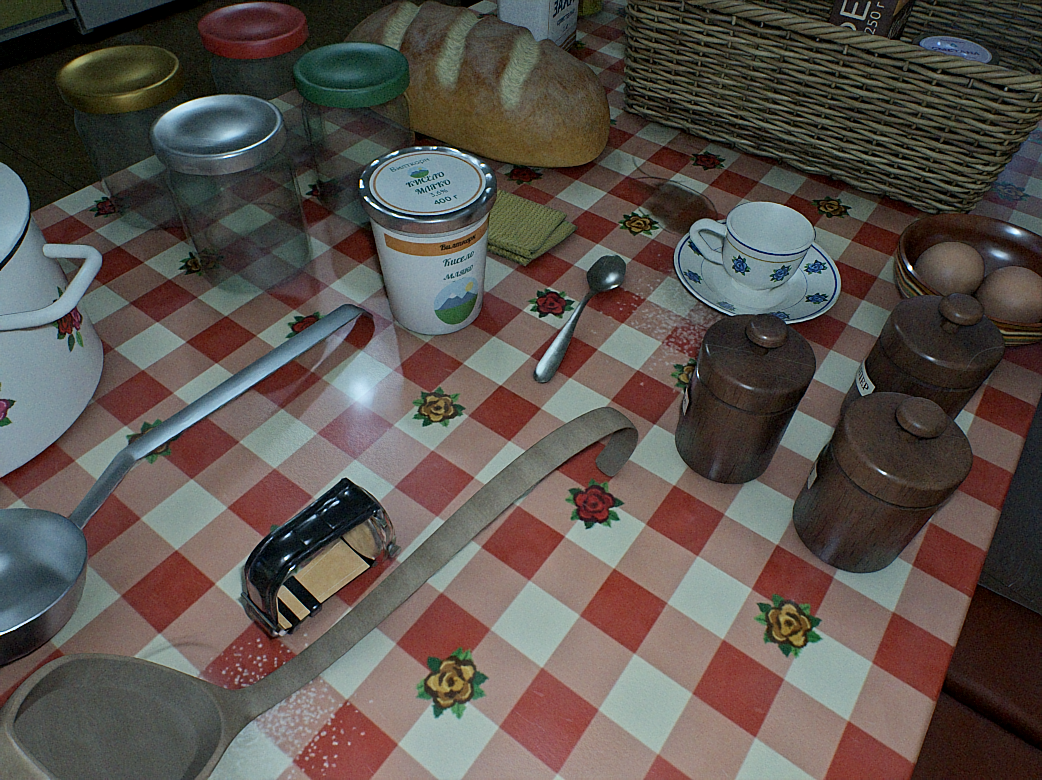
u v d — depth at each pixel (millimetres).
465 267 459
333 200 603
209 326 499
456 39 624
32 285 389
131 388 459
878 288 545
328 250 558
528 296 528
